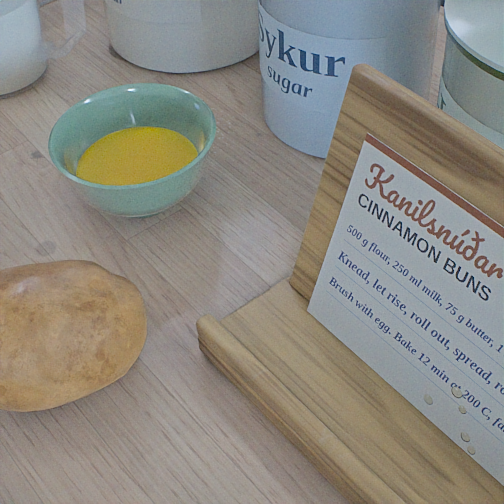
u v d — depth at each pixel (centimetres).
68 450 39.6
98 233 49.7
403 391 39.3
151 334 44.4
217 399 41.4
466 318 35.5
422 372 38.2
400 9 45.4
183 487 38.1
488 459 36.3
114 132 52.3
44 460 39.3
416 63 49.2
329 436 36.8
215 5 56.7
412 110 35.2
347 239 39.9
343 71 48.0
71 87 60.2
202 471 38.7
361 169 38.2
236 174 52.8
